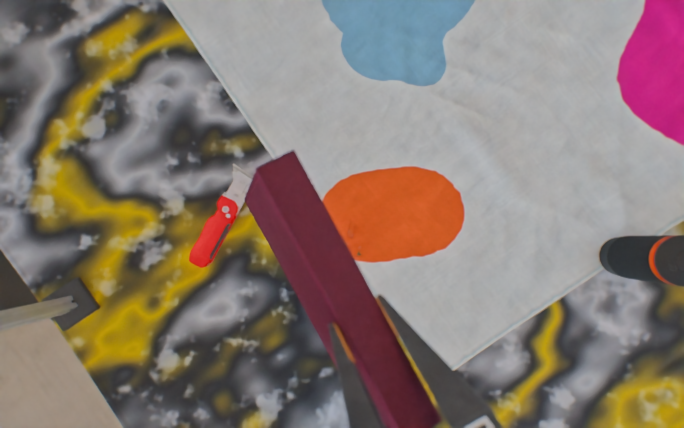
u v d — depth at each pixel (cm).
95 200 75.9
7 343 148.1
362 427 28.2
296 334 74.6
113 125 76.5
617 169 75.2
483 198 75.2
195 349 74.6
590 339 74.1
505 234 74.9
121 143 76.3
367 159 75.7
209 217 75.6
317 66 76.5
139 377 74.5
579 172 75.1
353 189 75.5
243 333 74.7
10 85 76.9
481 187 75.3
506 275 74.6
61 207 75.9
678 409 73.5
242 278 75.1
